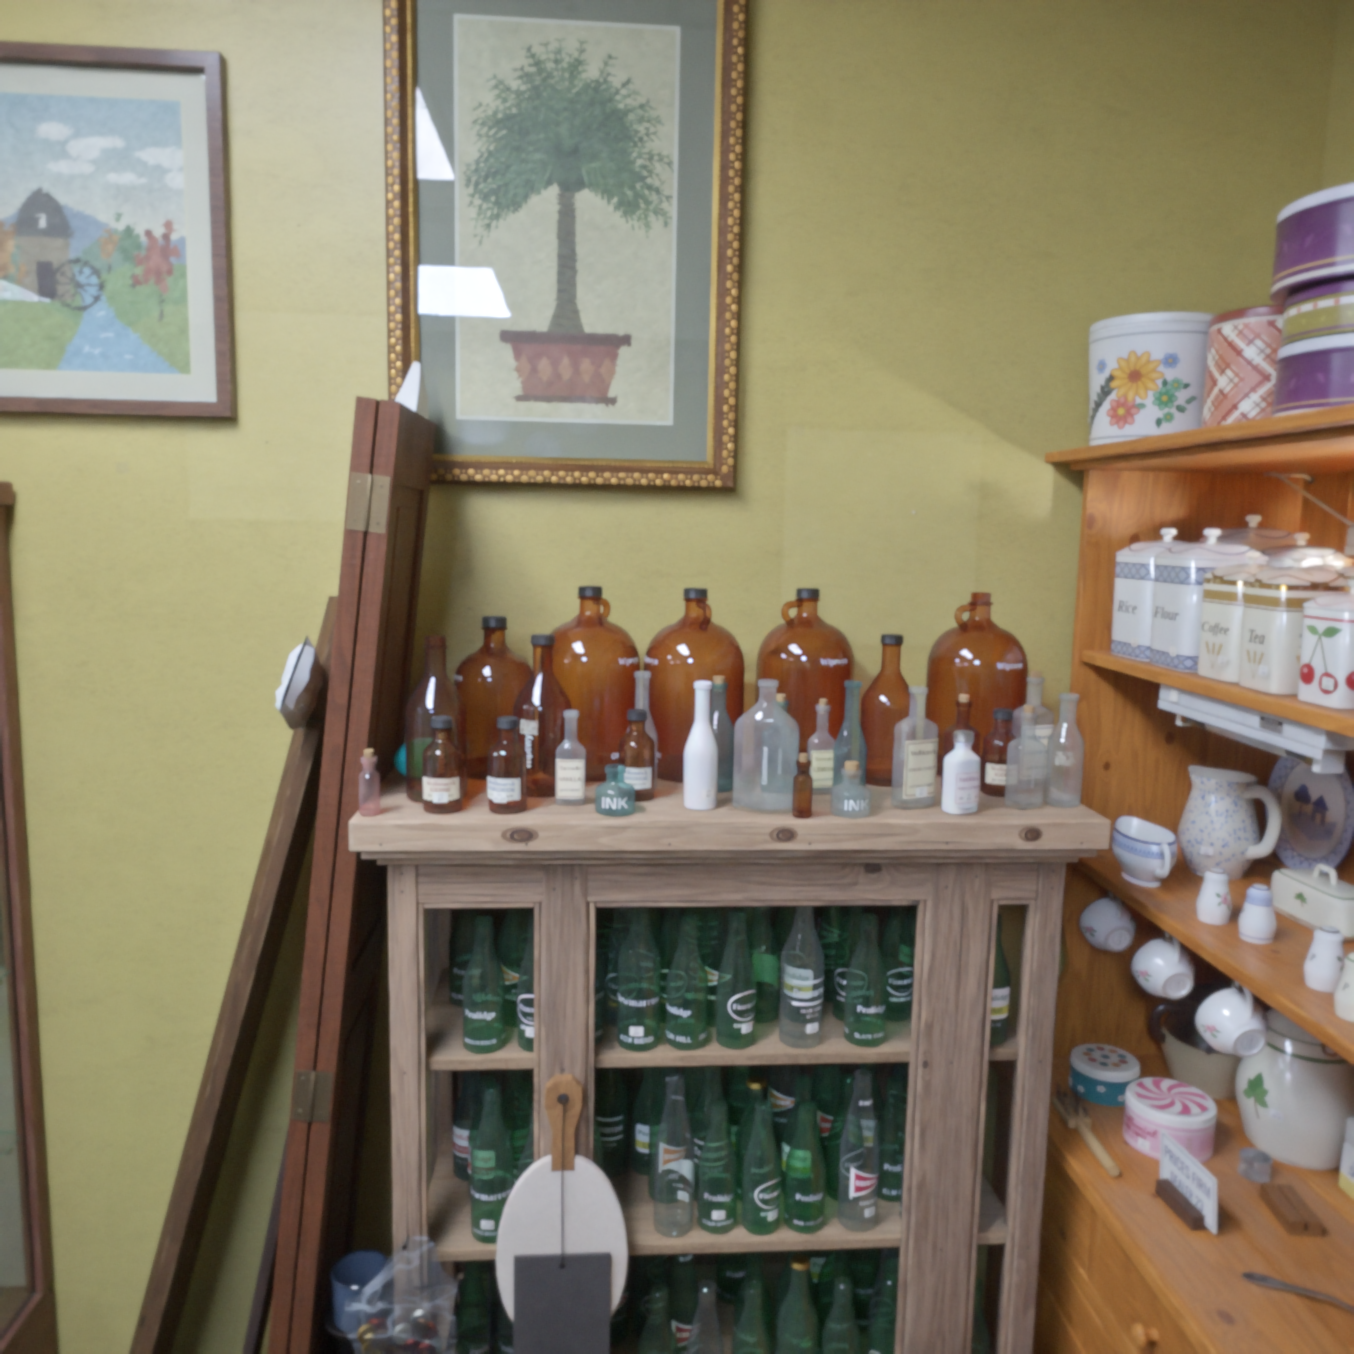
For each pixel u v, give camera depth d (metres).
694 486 1.847
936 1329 1.676
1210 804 1.796
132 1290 1.999
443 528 1.860
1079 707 1.920
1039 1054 1.627
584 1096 1.583
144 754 1.873
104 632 1.841
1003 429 1.910
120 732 1.865
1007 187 1.856
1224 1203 1.574
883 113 1.825
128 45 1.724
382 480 1.484
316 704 1.651
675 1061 1.608
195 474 1.818
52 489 1.804
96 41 1.720
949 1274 1.665
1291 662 1.389
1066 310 1.891
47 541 1.814
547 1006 1.560
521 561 1.878
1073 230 1.874
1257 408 1.555
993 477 1.920
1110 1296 1.591
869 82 1.816
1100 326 1.766
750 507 1.895
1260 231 1.898
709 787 1.548
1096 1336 1.635
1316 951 1.370
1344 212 1.217
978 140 1.842
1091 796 1.944
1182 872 1.839
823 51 1.804
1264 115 1.872
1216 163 1.877
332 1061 1.589
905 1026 1.714
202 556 1.836
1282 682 1.394
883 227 1.849
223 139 1.731
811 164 1.827
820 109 1.816
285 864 1.689
